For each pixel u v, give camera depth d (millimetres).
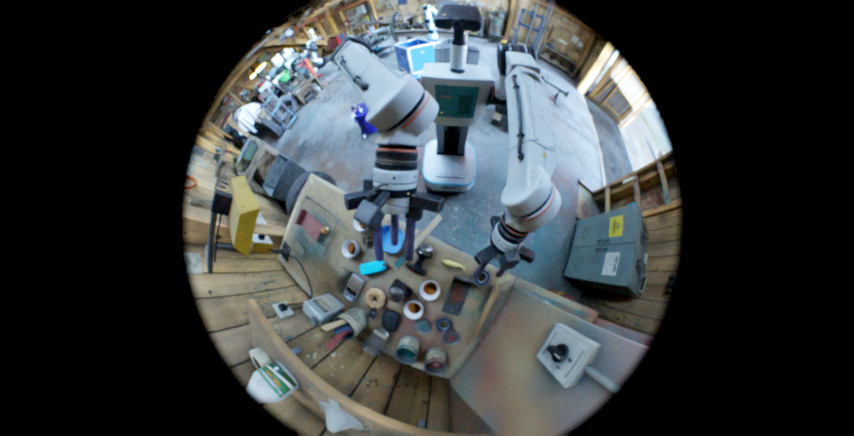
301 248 617
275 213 1142
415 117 152
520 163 193
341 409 101
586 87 1532
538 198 170
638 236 421
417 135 175
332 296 564
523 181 187
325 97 2081
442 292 551
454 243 1426
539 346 230
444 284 556
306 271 595
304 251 613
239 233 161
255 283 346
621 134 1570
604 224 835
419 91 137
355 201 181
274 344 129
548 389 115
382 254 257
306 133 1889
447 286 554
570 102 1732
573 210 1389
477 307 531
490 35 2131
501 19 1378
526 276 1320
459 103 553
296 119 2051
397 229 293
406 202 212
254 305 155
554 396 89
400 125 158
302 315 442
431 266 570
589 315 453
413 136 174
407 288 553
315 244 615
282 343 145
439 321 515
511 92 195
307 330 389
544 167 179
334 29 2172
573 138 1564
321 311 428
